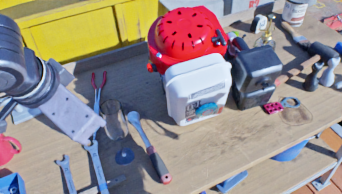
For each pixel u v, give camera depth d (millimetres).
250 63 746
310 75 972
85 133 380
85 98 1026
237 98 920
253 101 892
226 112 947
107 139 888
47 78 372
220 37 789
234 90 927
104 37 2025
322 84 1016
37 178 800
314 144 1489
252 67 740
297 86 1021
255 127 896
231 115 936
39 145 884
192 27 781
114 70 1135
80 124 372
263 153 827
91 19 1900
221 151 838
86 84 1081
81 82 1090
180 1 2409
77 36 1930
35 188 778
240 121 916
